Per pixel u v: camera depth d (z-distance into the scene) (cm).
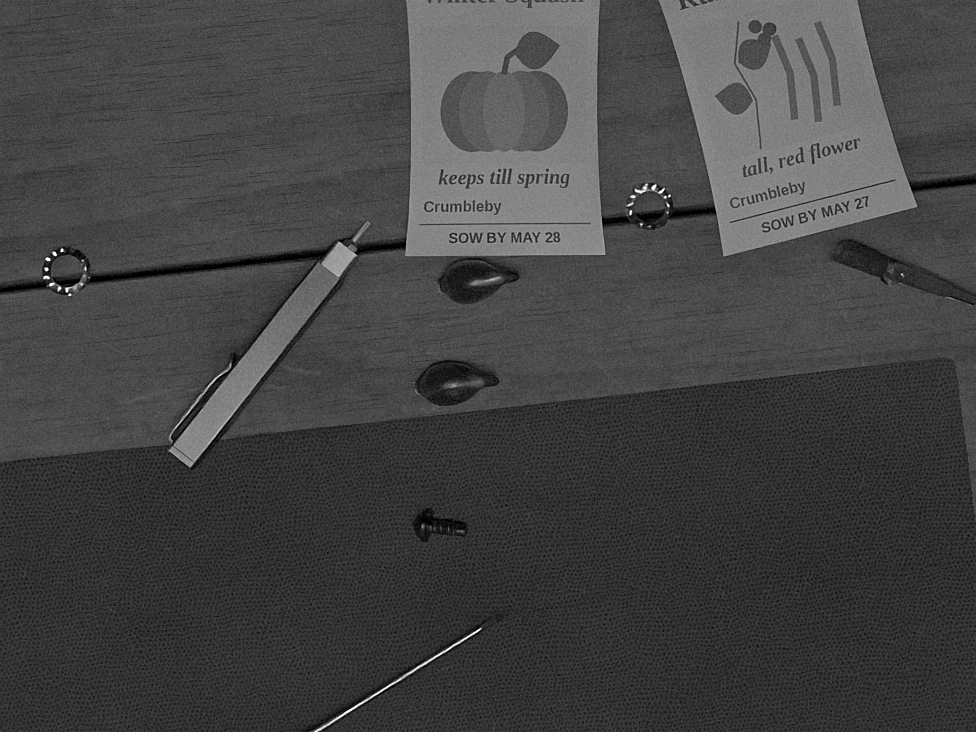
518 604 97.7
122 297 98.1
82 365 98.0
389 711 97.4
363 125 98.4
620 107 98.5
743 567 97.8
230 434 97.9
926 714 97.7
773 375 98.2
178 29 98.4
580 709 97.5
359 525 97.7
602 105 98.5
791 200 97.8
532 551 97.8
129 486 97.7
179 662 97.4
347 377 98.1
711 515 97.9
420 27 98.1
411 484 97.8
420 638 97.6
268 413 98.0
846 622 97.7
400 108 98.4
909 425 98.1
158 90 98.4
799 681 97.6
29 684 97.3
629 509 97.9
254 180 98.3
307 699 97.3
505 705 97.5
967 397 98.3
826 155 97.8
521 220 97.7
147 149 98.3
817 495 98.0
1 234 98.1
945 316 98.4
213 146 98.3
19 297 98.1
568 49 97.9
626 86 98.5
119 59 98.4
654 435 98.0
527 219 97.7
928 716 97.7
